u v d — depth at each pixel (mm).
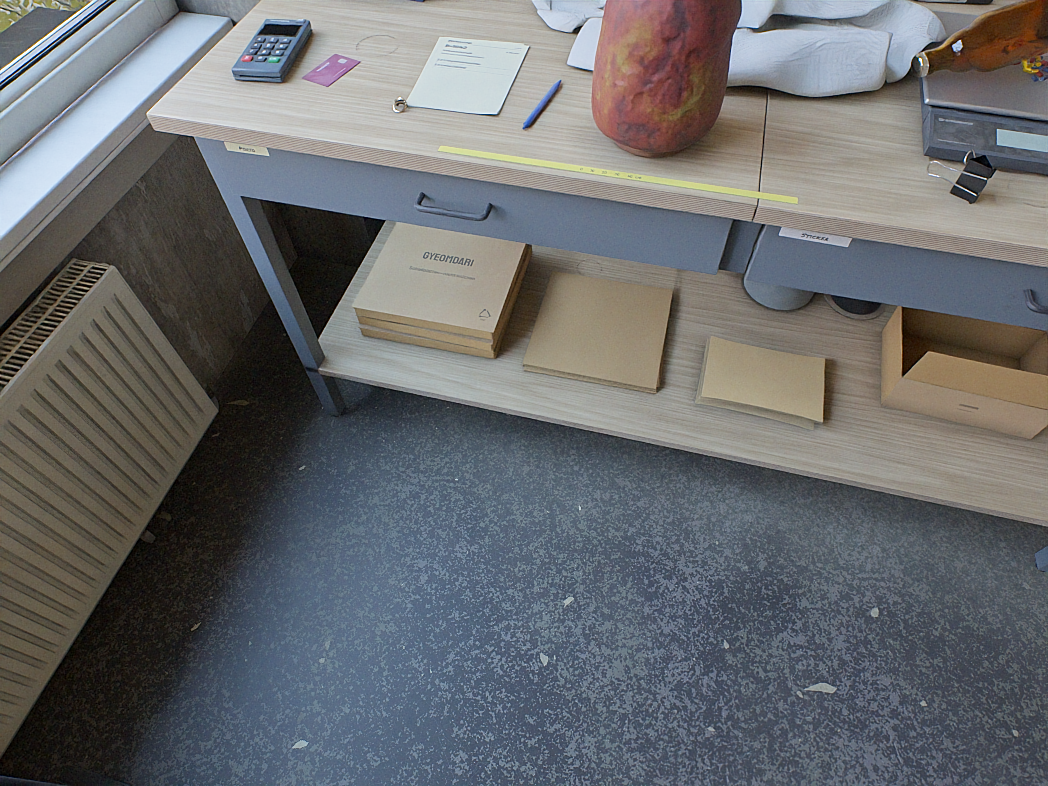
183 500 1628
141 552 1552
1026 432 1424
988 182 888
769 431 1459
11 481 1136
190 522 1594
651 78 815
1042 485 1373
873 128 962
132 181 1348
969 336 1549
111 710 1356
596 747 1304
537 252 1797
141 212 1457
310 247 2069
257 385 1828
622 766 1285
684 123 854
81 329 1207
